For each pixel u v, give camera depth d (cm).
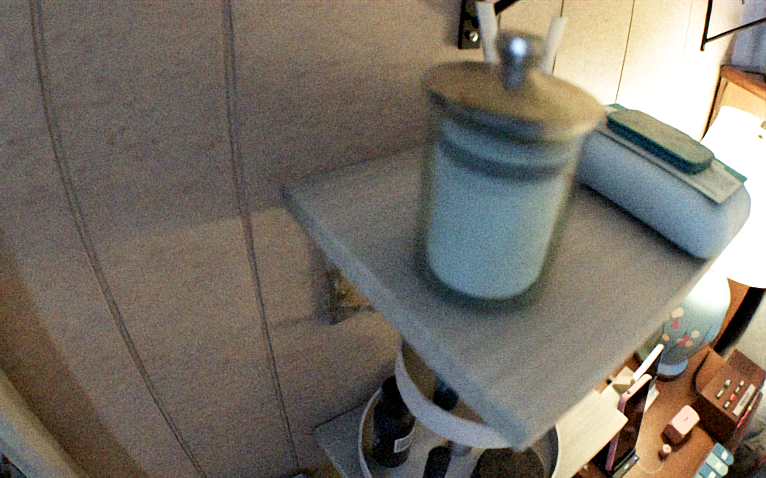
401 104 31.0
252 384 37.1
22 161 17.8
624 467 60.3
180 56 20.7
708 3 51.5
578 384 17.5
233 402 36.8
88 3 16.0
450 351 18.9
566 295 21.8
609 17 39.1
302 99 26.5
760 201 48.0
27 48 15.1
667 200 24.4
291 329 36.4
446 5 28.4
